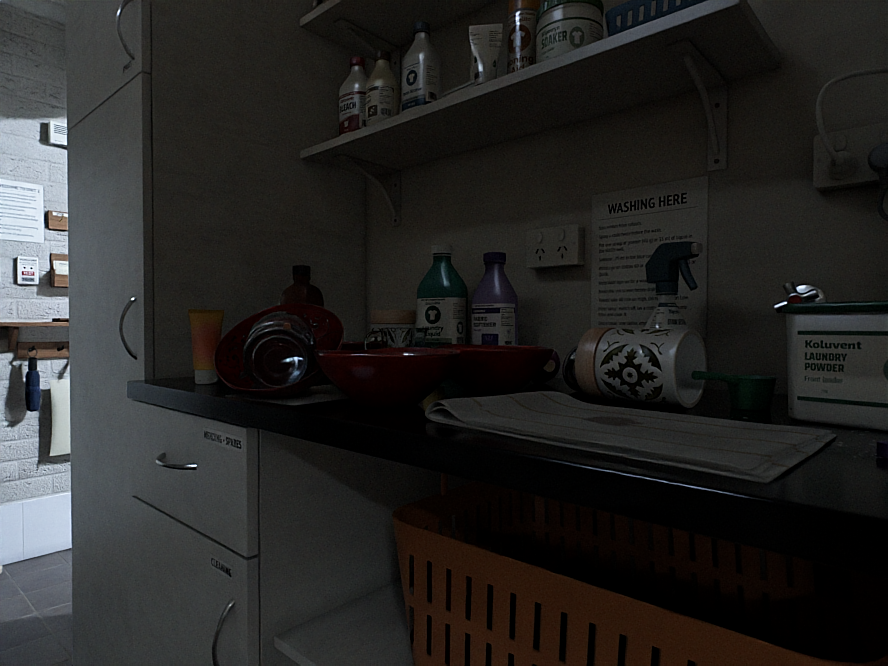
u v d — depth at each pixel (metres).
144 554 1.022
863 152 0.764
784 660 0.423
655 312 0.871
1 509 2.334
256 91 1.271
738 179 0.899
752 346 0.889
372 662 0.737
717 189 0.921
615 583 0.815
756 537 0.341
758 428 0.531
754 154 0.883
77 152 1.375
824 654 0.693
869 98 0.785
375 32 1.345
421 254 1.380
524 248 1.176
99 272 1.276
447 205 1.320
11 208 2.349
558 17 0.913
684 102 0.954
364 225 1.510
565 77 0.891
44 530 2.446
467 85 1.078
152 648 1.002
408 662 0.737
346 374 0.665
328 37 1.368
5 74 2.331
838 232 0.811
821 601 0.697
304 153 1.313
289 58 1.333
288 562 0.816
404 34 1.354
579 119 1.072
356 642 0.784
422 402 0.760
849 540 0.310
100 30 1.250
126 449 1.174
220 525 0.821
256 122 1.272
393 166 1.389
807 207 0.837
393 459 0.560
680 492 0.371
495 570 0.601
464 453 0.497
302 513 0.833
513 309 1.060
